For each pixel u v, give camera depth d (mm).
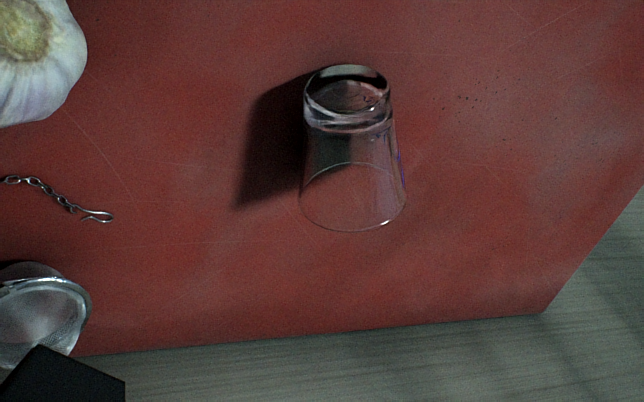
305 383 504
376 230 486
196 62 350
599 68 475
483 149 479
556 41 443
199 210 410
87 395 87
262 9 347
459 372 570
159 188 389
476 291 586
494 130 471
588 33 450
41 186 357
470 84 436
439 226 512
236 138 389
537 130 489
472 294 587
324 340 538
